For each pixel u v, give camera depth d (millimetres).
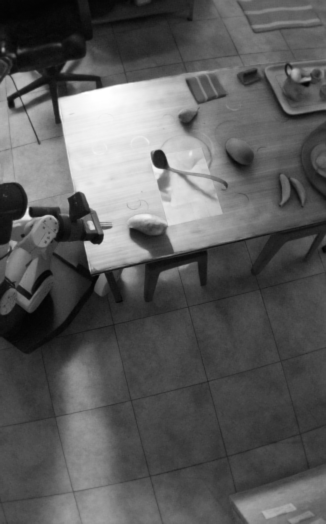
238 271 2344
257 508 1626
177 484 2025
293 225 1617
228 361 2207
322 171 1673
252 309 2286
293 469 2048
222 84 1801
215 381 2177
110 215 1616
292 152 1710
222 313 2278
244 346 2230
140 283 2317
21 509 1963
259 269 2247
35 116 2612
